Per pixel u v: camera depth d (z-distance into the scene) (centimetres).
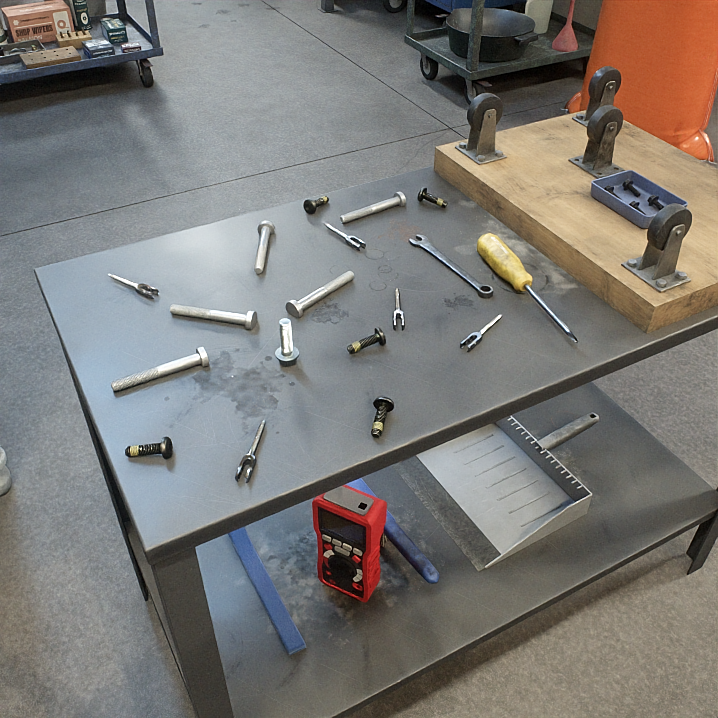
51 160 254.4
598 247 88.1
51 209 230.3
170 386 75.2
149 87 302.1
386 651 105.5
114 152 259.1
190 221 225.6
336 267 91.0
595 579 115.8
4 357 179.0
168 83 305.3
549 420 139.4
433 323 83.0
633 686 120.5
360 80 309.0
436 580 106.1
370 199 103.3
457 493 126.0
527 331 82.1
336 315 84.0
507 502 124.7
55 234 219.7
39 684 120.0
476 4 260.3
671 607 131.0
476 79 277.3
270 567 115.6
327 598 111.7
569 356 79.0
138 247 93.9
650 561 138.0
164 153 258.8
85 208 230.9
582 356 79.1
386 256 92.8
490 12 306.5
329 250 93.7
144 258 92.1
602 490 127.2
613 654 124.5
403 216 100.0
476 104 100.2
